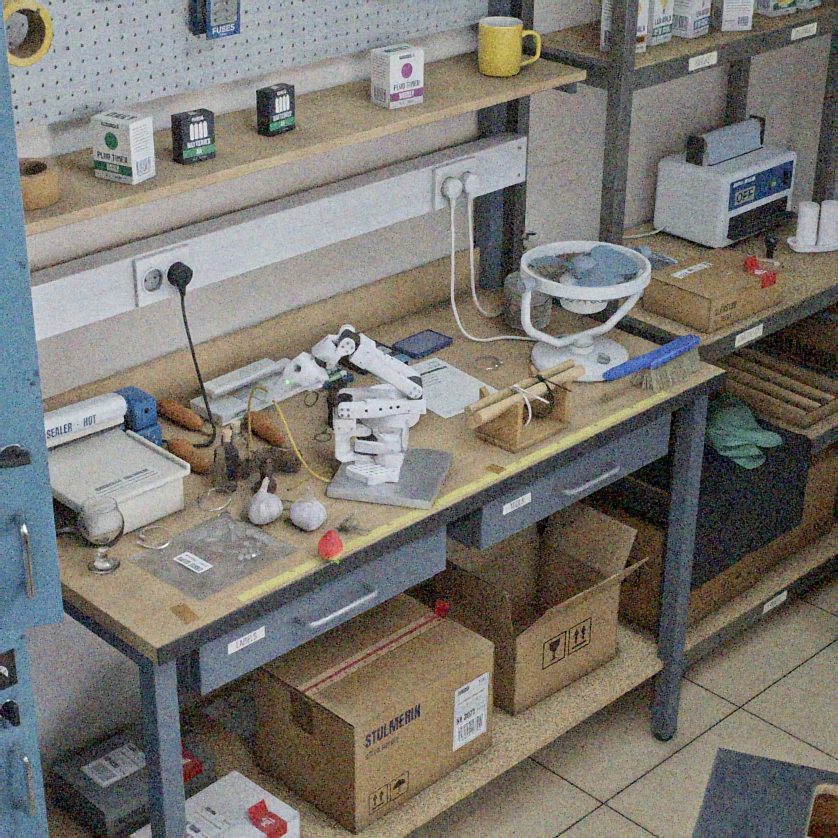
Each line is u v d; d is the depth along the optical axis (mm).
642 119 3779
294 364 2659
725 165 3699
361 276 3302
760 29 3465
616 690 3364
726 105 3955
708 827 1917
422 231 3385
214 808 2919
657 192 3772
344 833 2977
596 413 2996
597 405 3025
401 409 2698
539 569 3556
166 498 2638
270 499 2622
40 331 2658
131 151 2534
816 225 3696
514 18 3135
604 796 3381
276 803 2933
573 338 3145
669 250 3718
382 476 2719
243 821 2891
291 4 2905
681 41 3371
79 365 2881
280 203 2976
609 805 3356
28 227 2404
